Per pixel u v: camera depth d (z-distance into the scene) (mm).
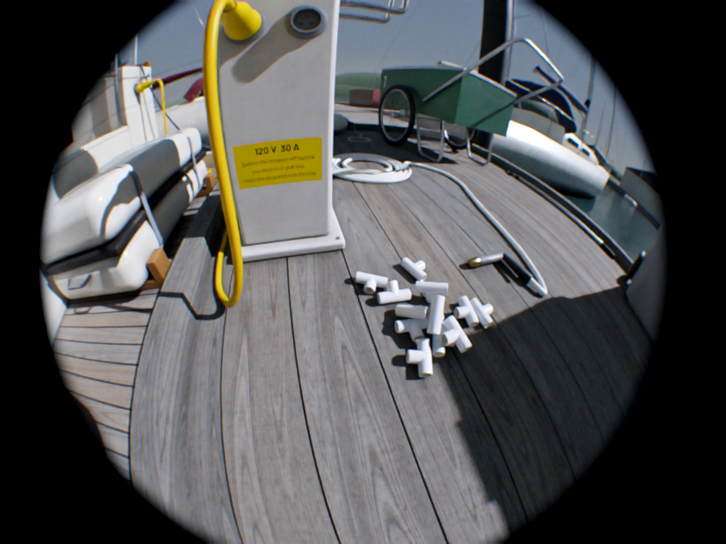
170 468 146
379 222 719
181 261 431
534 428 249
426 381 348
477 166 1475
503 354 381
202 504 140
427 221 748
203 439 229
